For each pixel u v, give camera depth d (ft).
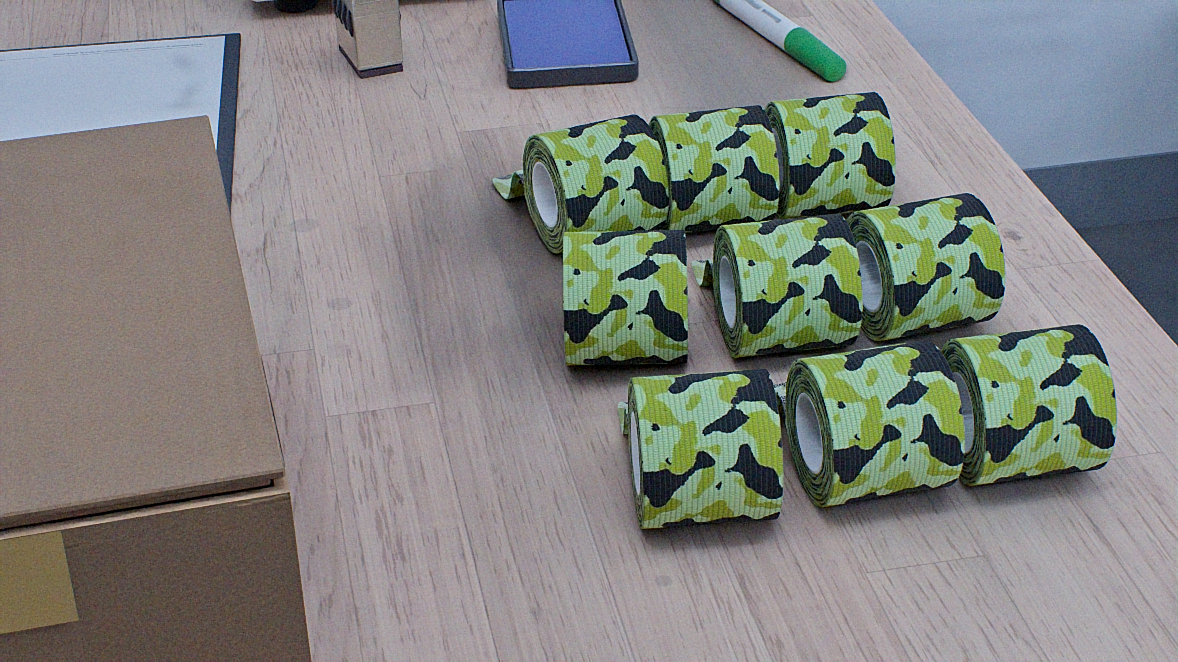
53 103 3.486
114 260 2.256
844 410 2.309
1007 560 2.316
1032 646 2.184
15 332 2.124
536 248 3.004
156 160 2.479
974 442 2.379
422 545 2.372
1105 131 8.702
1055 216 3.046
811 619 2.234
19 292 2.198
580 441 2.554
